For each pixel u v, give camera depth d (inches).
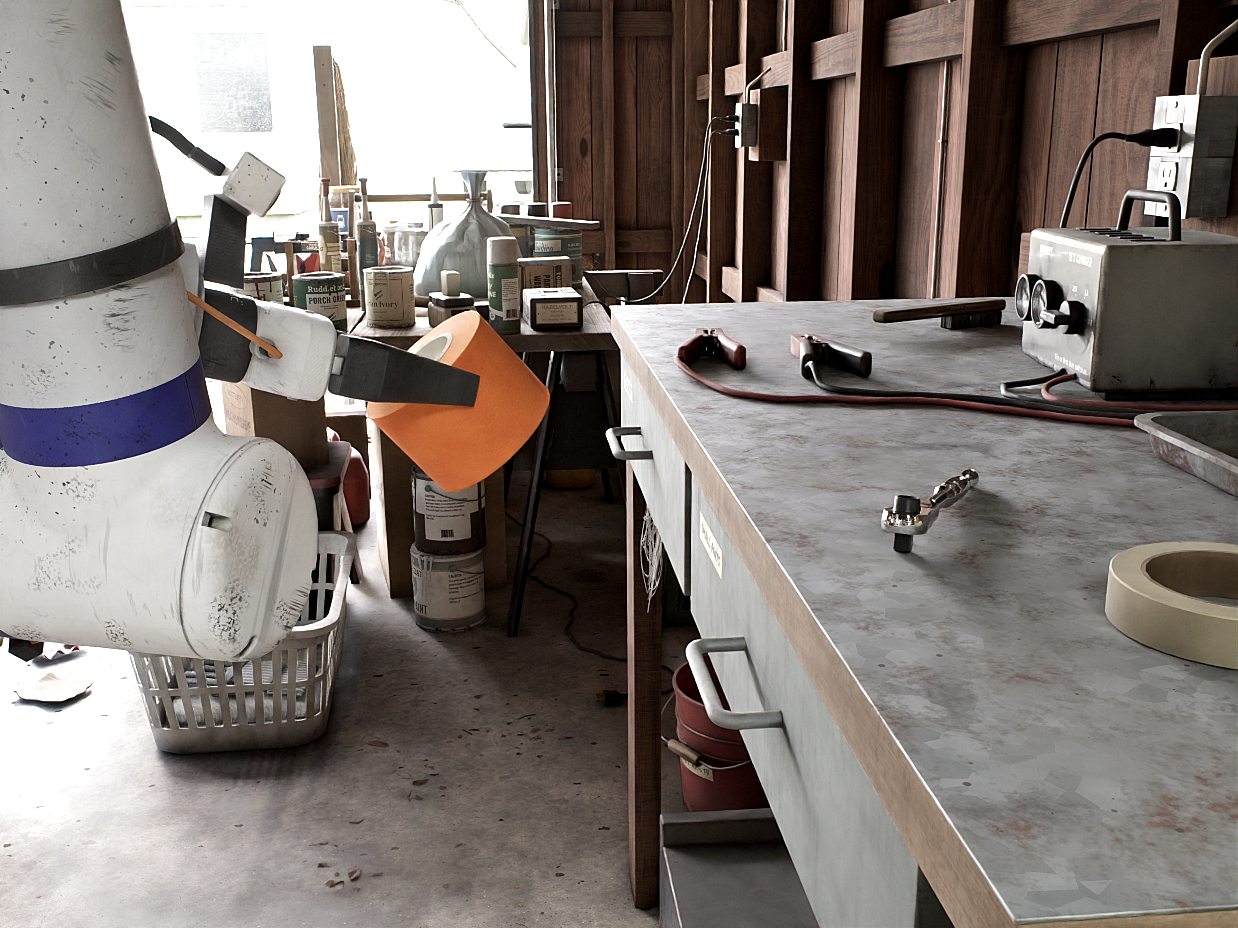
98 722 96.82
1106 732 18.94
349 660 107.83
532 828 81.42
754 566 29.66
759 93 137.41
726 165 170.85
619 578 127.10
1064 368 44.17
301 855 78.61
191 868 77.33
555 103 186.76
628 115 195.99
